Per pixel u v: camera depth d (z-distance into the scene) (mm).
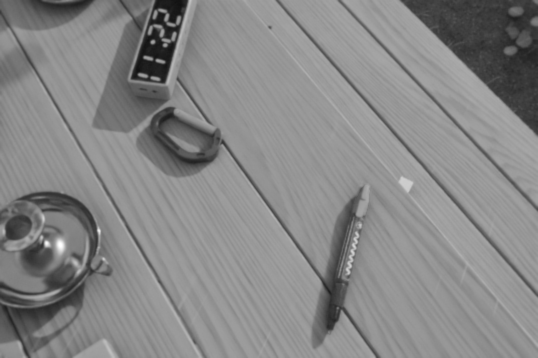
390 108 970
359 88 988
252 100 619
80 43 653
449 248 543
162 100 618
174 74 617
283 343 501
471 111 968
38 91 622
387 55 1022
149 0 684
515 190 901
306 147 593
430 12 1667
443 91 987
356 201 552
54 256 528
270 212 559
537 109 1515
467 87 991
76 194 566
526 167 920
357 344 502
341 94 982
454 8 1675
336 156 588
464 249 855
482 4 1683
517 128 954
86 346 499
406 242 546
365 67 1009
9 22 666
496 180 909
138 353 496
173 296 520
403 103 975
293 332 506
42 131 598
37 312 512
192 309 514
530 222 876
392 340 504
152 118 594
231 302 518
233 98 620
